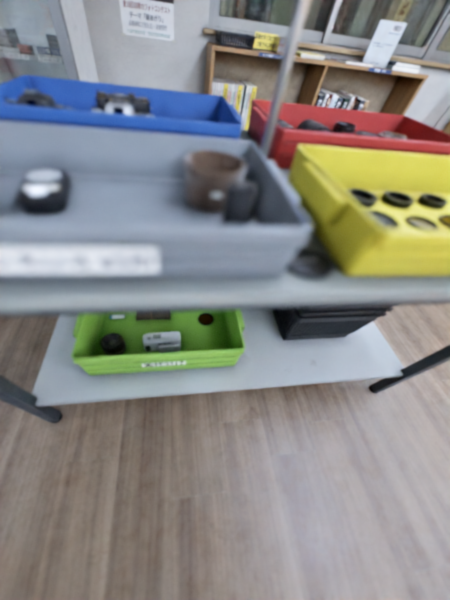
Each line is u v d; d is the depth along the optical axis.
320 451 0.822
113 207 0.405
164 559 0.623
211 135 0.529
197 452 0.785
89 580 0.588
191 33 1.541
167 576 0.605
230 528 0.674
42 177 0.393
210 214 0.422
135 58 1.603
